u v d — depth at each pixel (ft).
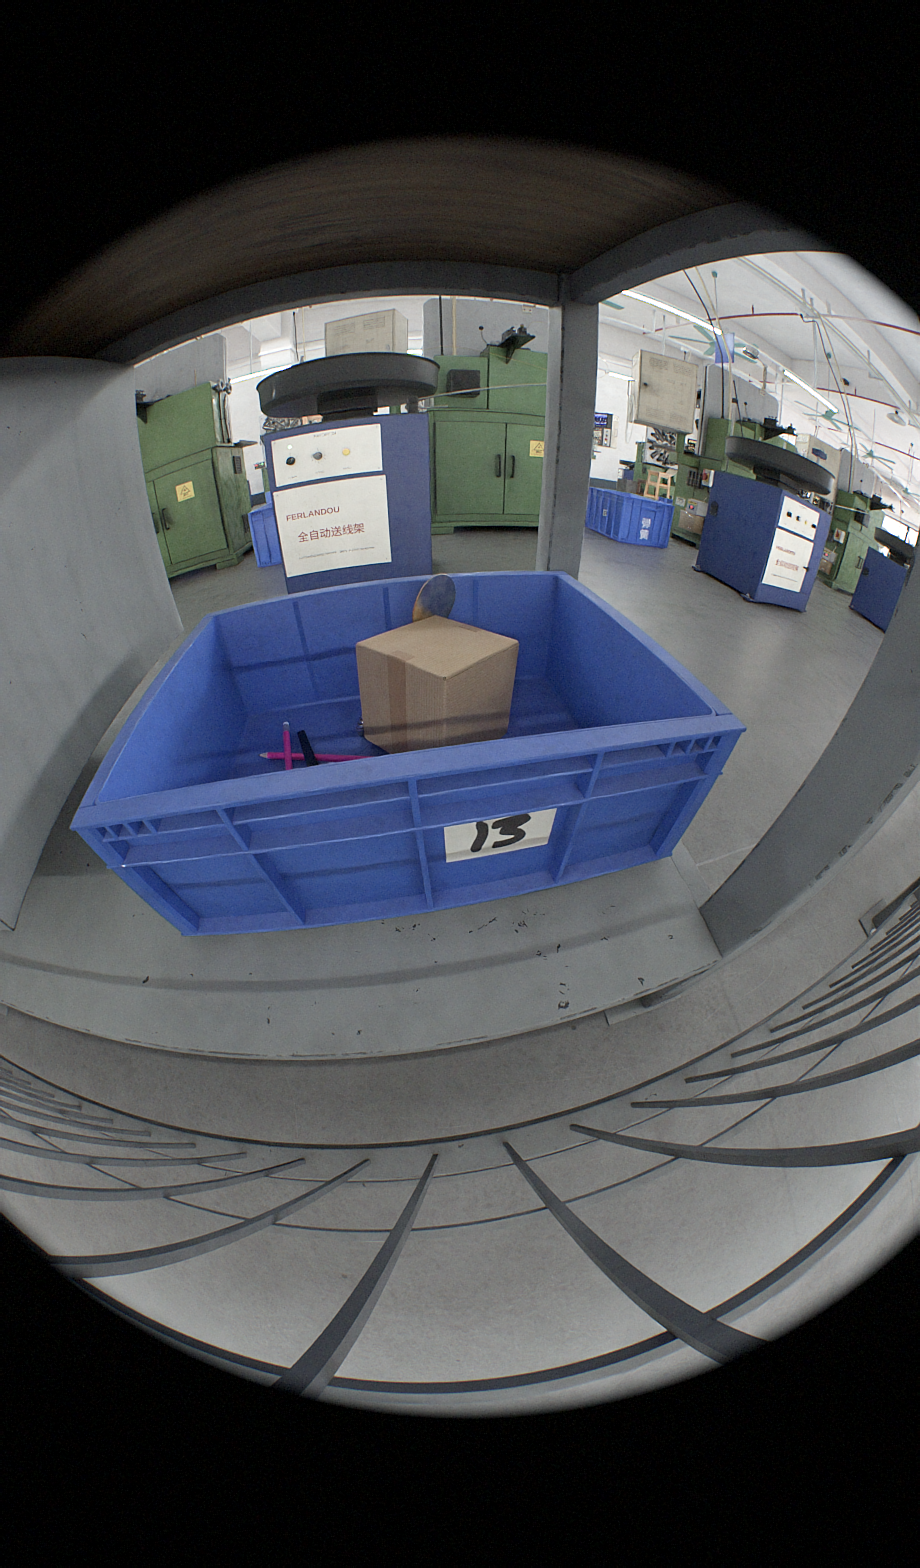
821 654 3.787
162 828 0.554
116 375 0.468
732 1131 0.269
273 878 0.714
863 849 1.641
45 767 0.653
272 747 1.297
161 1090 0.869
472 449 5.594
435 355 4.170
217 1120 0.849
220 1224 0.515
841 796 0.476
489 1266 0.541
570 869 0.968
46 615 0.613
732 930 0.779
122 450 0.736
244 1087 0.970
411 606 1.295
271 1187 0.701
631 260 0.333
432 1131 0.937
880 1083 0.672
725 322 7.899
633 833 0.943
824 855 0.517
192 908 0.793
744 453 3.664
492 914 0.931
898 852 1.580
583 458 1.239
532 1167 0.835
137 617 1.109
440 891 0.926
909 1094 0.524
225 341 3.210
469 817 0.683
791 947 1.310
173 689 0.857
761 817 1.870
